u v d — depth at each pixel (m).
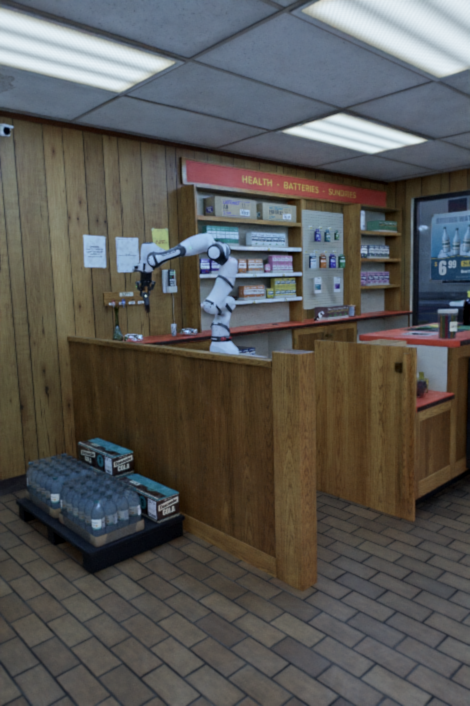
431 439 2.958
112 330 3.817
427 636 1.936
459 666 1.783
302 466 2.171
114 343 3.134
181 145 4.082
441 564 2.414
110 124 3.549
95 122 3.496
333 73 2.780
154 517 2.682
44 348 3.489
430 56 2.582
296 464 2.180
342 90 3.036
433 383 3.146
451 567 2.387
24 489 3.461
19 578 2.404
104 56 2.470
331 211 5.401
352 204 5.581
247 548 2.461
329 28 2.248
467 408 3.223
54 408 3.565
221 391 2.485
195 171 4.174
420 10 2.130
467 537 2.654
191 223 4.074
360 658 1.835
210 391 2.544
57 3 2.014
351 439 3.071
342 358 3.056
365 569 2.392
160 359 2.822
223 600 2.192
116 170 3.747
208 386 2.551
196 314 4.148
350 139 4.090
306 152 4.501
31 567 2.495
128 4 2.036
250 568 2.429
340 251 5.517
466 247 5.536
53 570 2.463
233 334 4.149
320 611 2.100
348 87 2.991
